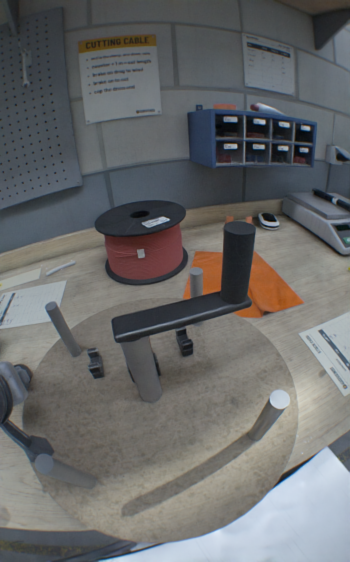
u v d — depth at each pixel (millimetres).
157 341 357
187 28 399
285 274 548
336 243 600
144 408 271
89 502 171
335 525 167
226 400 273
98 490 184
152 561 166
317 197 758
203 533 146
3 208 545
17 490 193
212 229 759
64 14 281
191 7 350
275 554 157
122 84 468
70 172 564
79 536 590
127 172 633
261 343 340
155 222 501
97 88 456
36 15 245
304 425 268
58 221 647
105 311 415
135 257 515
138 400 280
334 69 533
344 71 539
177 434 242
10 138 443
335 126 697
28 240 643
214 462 211
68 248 687
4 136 433
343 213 635
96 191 636
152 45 414
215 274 560
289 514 204
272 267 573
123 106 509
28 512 170
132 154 605
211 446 227
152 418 260
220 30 416
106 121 526
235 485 187
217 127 538
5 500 175
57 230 661
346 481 220
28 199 561
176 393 286
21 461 230
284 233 723
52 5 246
